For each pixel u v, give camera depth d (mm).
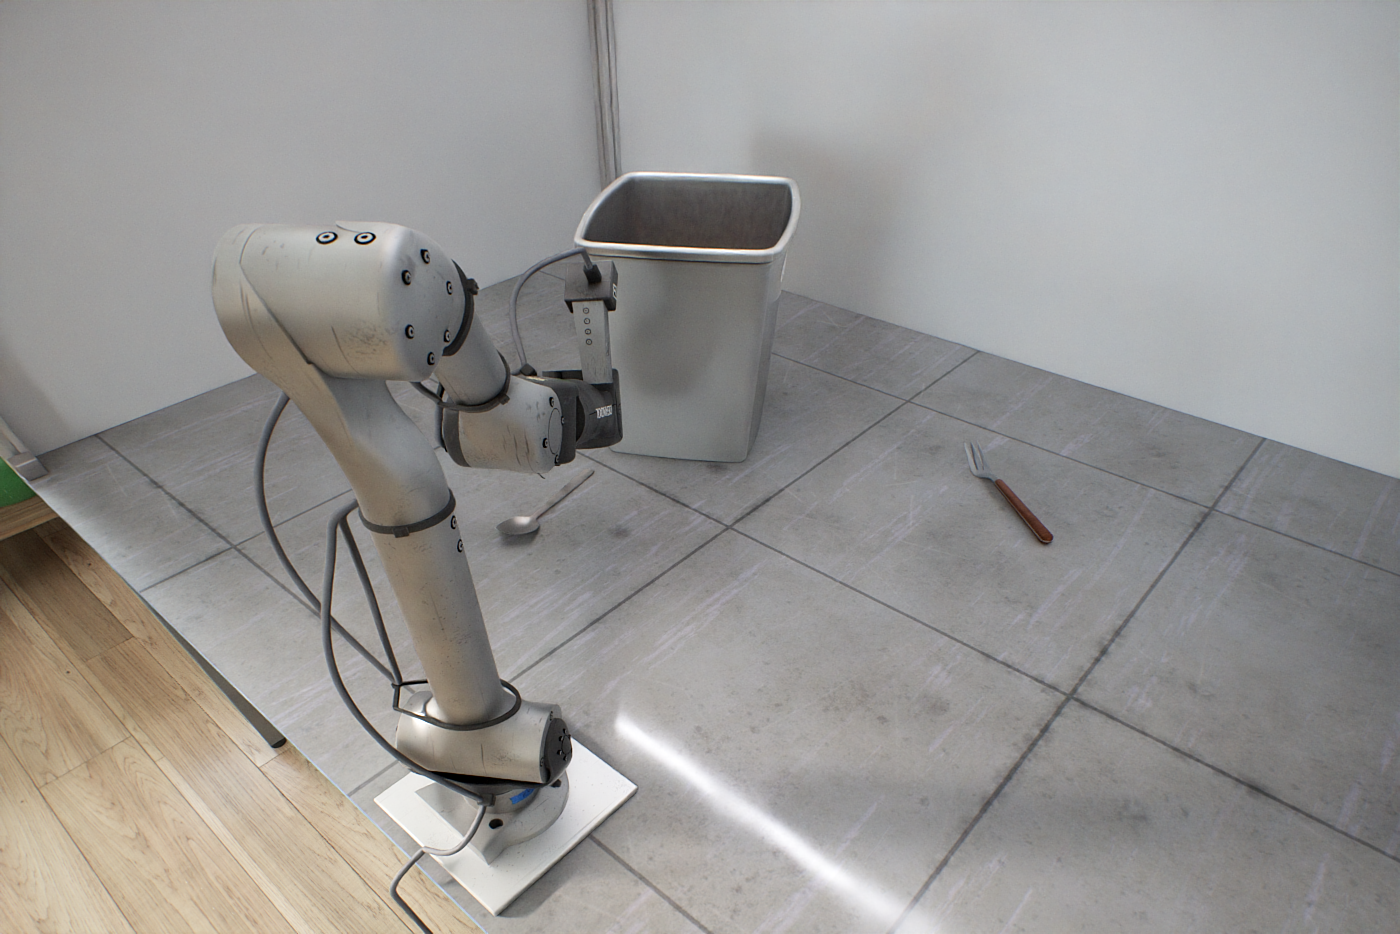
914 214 1133
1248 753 669
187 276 1041
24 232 894
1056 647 759
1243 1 779
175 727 1659
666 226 983
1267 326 937
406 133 1145
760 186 926
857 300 1284
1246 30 791
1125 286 1011
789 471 977
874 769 664
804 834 622
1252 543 865
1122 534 880
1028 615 791
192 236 1019
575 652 765
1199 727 689
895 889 588
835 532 890
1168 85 857
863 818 631
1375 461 951
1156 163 908
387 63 1073
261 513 474
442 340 331
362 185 1141
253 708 1503
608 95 1327
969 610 797
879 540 879
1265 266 902
